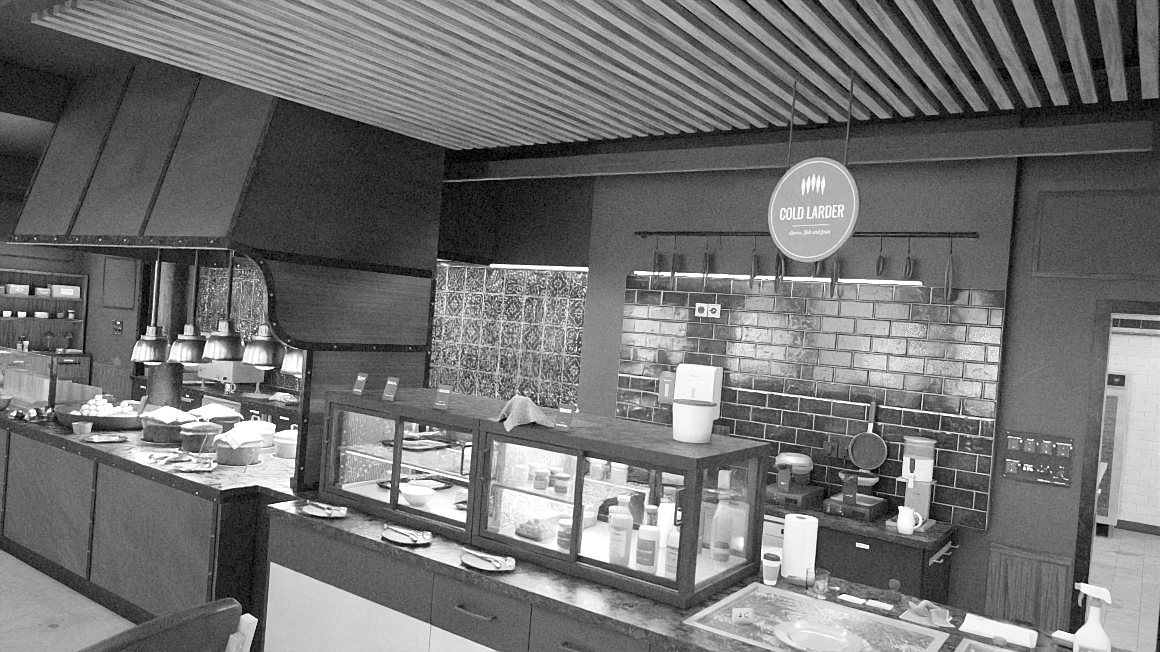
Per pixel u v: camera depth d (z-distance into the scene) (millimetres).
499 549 3232
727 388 5233
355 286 4172
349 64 3055
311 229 3940
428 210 4552
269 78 3355
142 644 2006
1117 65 2441
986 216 4409
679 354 5440
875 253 4738
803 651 2495
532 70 2993
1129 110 4126
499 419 3279
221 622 2243
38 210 4842
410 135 4244
